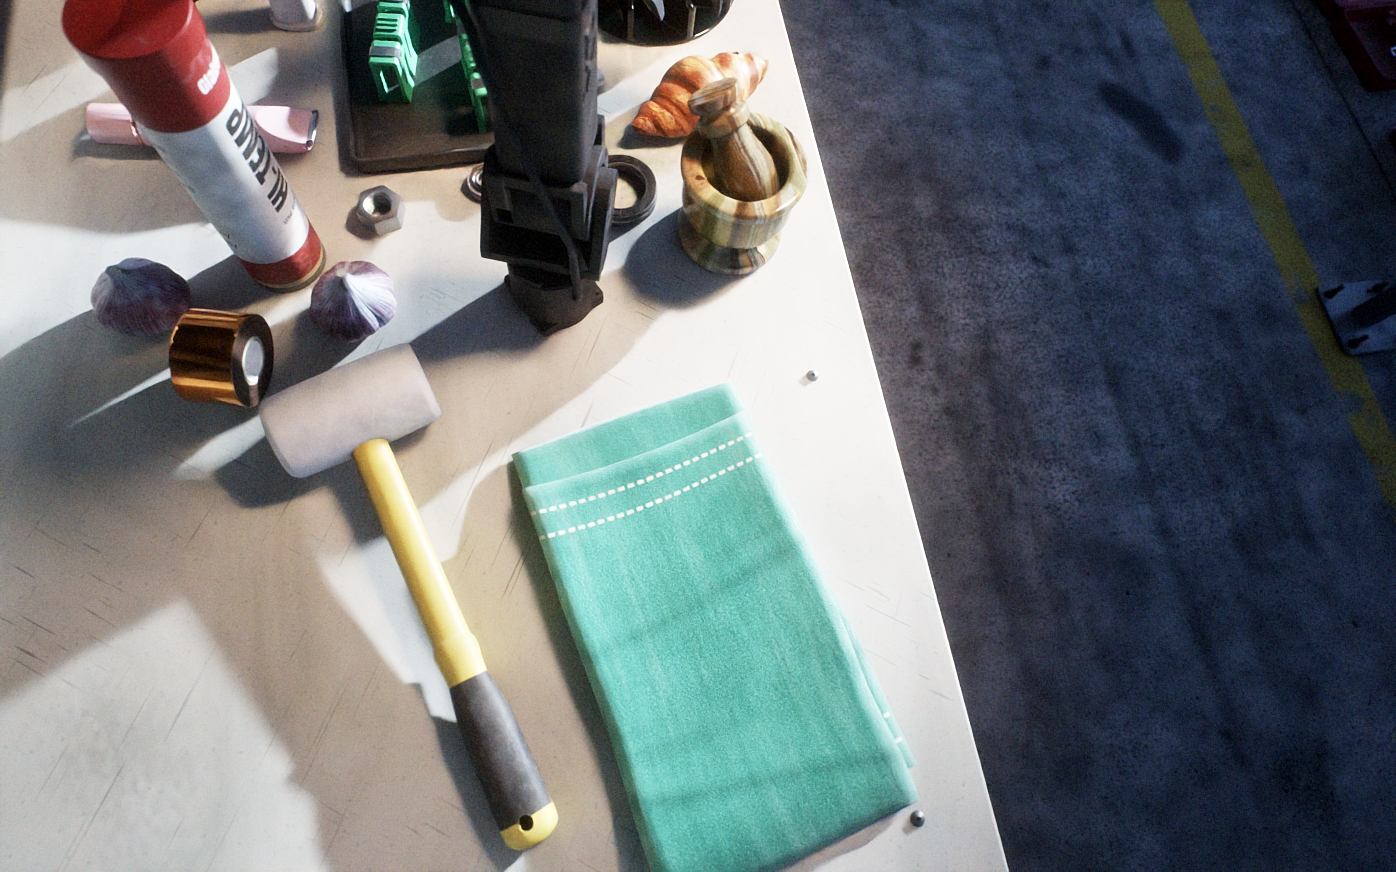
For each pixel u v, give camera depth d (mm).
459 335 611
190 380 530
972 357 1670
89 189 626
